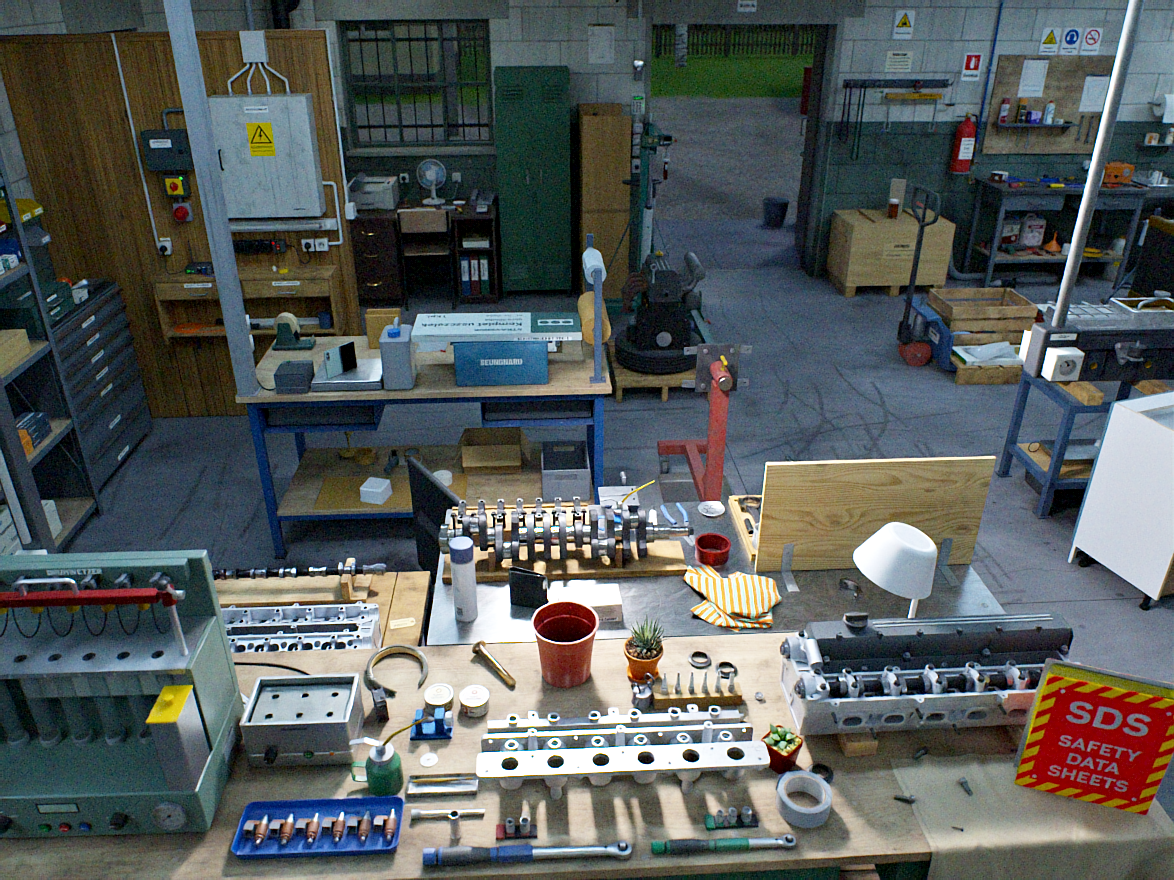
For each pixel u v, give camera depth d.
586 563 2.649
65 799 1.724
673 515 2.925
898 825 1.812
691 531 2.641
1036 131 7.583
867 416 5.513
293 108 4.599
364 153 7.378
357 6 6.886
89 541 4.307
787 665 2.049
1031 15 7.170
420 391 3.806
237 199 4.795
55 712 1.920
